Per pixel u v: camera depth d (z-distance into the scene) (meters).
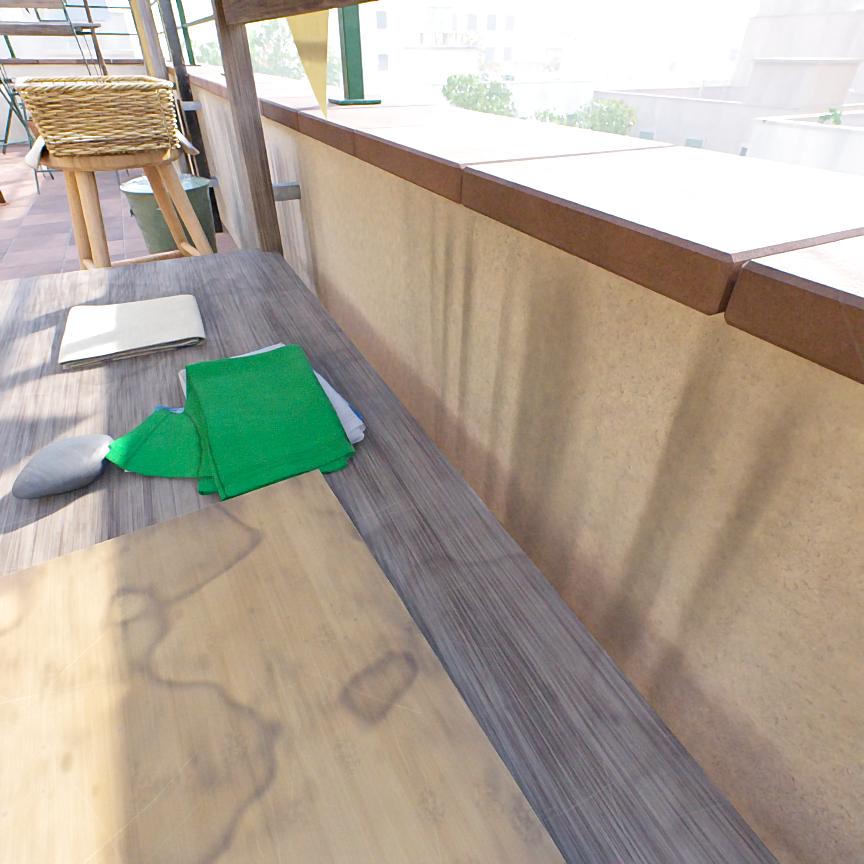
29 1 2.365
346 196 0.728
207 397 0.512
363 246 0.719
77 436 0.459
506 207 0.367
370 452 0.487
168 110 1.047
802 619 0.264
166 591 0.350
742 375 0.260
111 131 1.018
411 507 0.428
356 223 0.720
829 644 0.255
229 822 0.245
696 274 0.246
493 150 0.466
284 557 0.374
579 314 0.357
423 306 0.589
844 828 0.273
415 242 0.564
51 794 0.254
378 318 0.741
